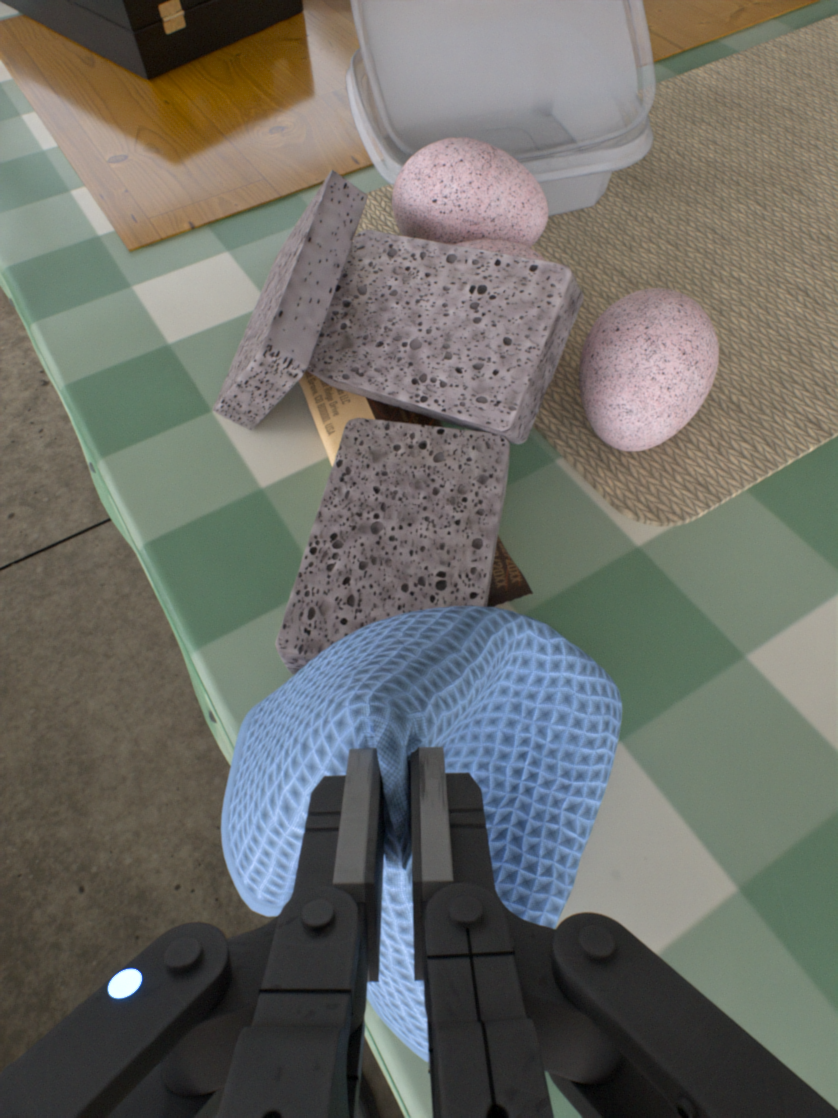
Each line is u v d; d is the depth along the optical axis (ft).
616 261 1.371
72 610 3.844
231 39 1.927
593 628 0.955
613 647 0.939
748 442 1.112
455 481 0.938
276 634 0.964
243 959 0.352
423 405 0.997
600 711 0.777
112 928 2.997
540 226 1.183
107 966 2.922
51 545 4.097
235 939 0.363
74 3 1.847
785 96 1.689
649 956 0.333
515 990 0.318
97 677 3.624
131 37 1.762
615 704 0.799
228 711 0.907
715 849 0.800
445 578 0.862
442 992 0.318
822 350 1.219
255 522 1.069
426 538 0.894
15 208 1.548
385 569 0.874
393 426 0.993
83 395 1.228
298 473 1.119
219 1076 0.339
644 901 0.774
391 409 1.108
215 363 1.263
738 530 1.035
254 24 1.951
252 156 1.625
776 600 0.970
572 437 1.129
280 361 0.981
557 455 1.123
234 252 1.441
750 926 0.758
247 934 0.365
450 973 0.326
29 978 2.909
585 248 1.397
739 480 1.072
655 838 0.808
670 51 1.839
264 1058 0.277
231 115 1.730
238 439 1.162
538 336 0.937
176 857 3.141
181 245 1.459
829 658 0.922
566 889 0.749
